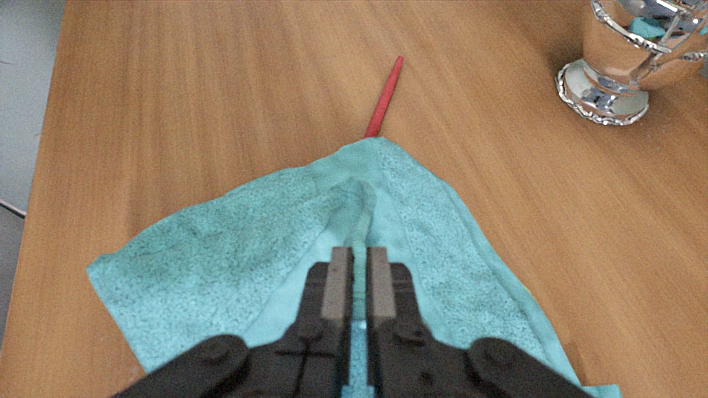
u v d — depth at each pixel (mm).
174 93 284
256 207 204
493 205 244
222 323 155
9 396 178
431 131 275
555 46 333
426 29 338
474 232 219
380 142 223
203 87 289
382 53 318
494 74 310
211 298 156
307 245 174
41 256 214
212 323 154
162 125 268
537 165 263
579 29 347
